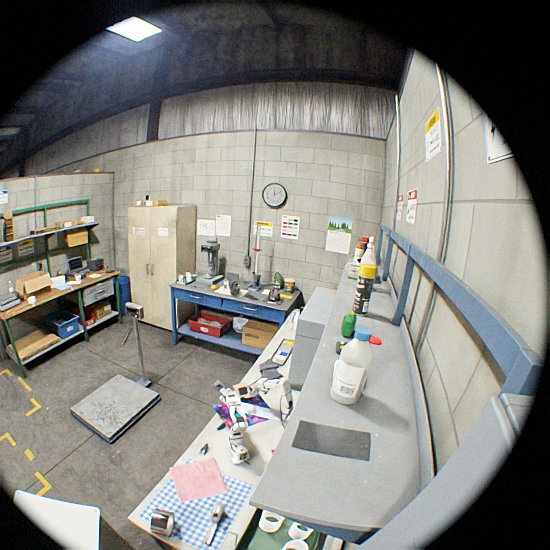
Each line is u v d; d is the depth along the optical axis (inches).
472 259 16.68
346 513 11.92
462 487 3.83
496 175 11.24
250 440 46.88
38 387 94.33
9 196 92.93
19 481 48.69
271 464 16.13
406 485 13.05
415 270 38.02
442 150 23.34
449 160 20.22
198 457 42.10
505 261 11.08
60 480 56.55
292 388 61.85
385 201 96.24
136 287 155.24
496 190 11.64
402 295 35.97
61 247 136.51
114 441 78.09
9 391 85.63
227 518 30.75
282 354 75.97
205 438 46.59
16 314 90.06
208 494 34.77
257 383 52.77
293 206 123.68
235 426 38.84
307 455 16.84
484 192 13.73
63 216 132.00
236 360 134.74
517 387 5.79
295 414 20.95
